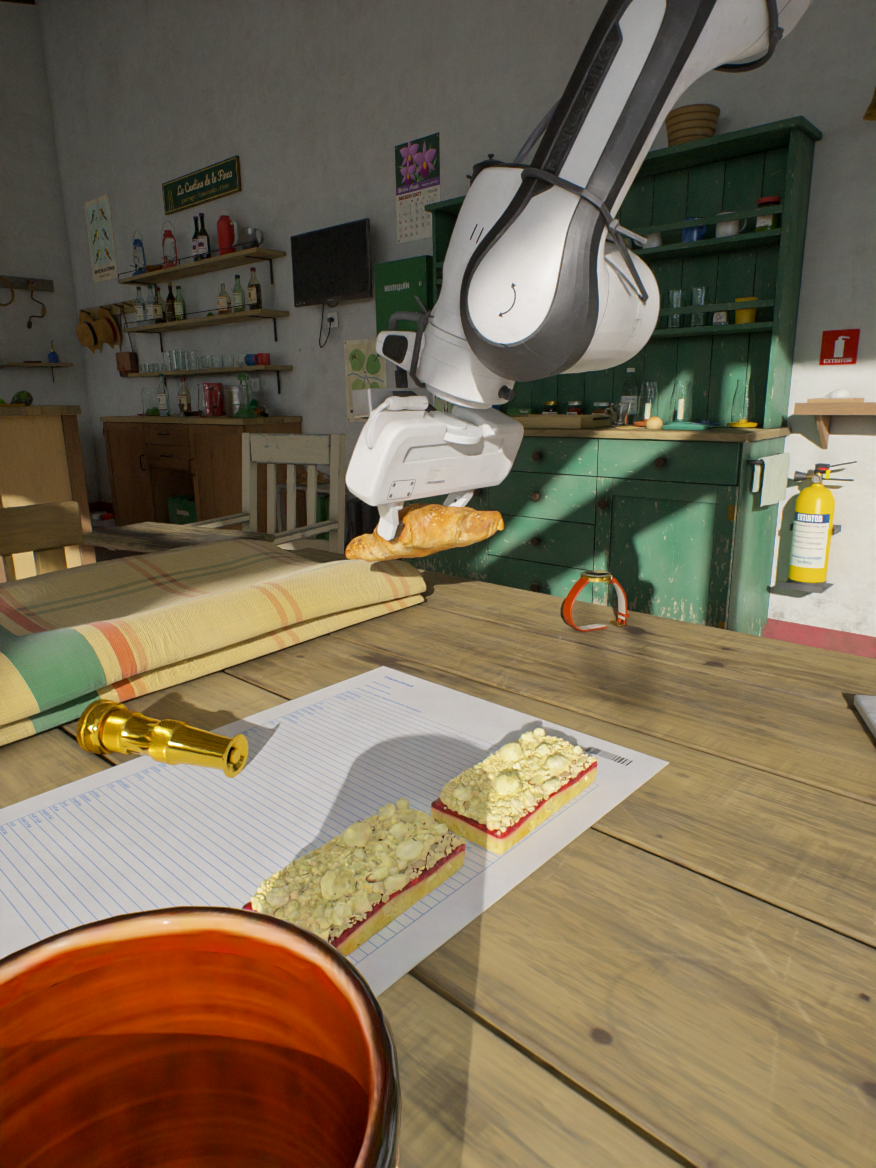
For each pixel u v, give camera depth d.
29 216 6.001
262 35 4.256
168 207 5.159
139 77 5.122
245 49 4.371
